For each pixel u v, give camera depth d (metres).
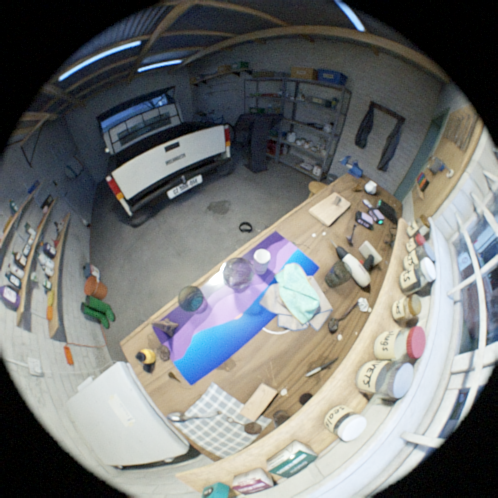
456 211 0.193
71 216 1.352
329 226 0.701
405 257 0.342
